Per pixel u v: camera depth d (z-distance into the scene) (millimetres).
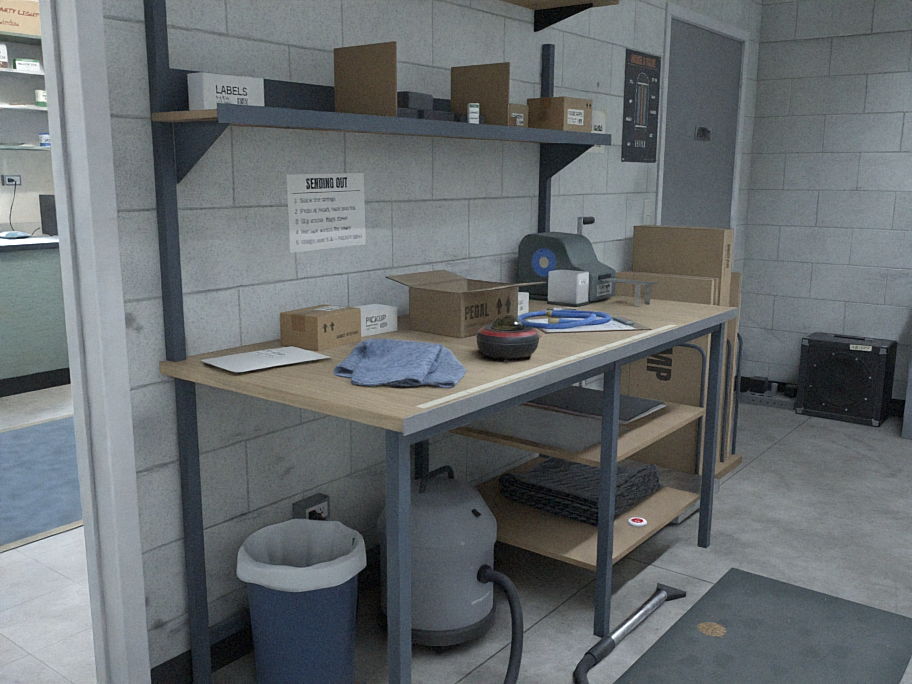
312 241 2417
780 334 5161
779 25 4896
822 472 3918
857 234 4814
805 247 4996
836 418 4738
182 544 2199
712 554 3067
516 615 2302
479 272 3075
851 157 4772
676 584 2842
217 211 2155
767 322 5197
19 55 5468
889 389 4698
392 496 1683
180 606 2218
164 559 2161
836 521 3365
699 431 3655
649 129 3992
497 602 2717
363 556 2164
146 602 2134
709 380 3006
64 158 1910
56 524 3288
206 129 1915
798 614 2644
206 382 1967
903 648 2457
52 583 2826
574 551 2622
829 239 4909
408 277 2563
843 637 2514
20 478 3778
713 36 4452
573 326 2497
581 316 2667
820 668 2355
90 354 1987
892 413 4844
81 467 2095
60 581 2840
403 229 2721
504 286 2421
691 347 3620
